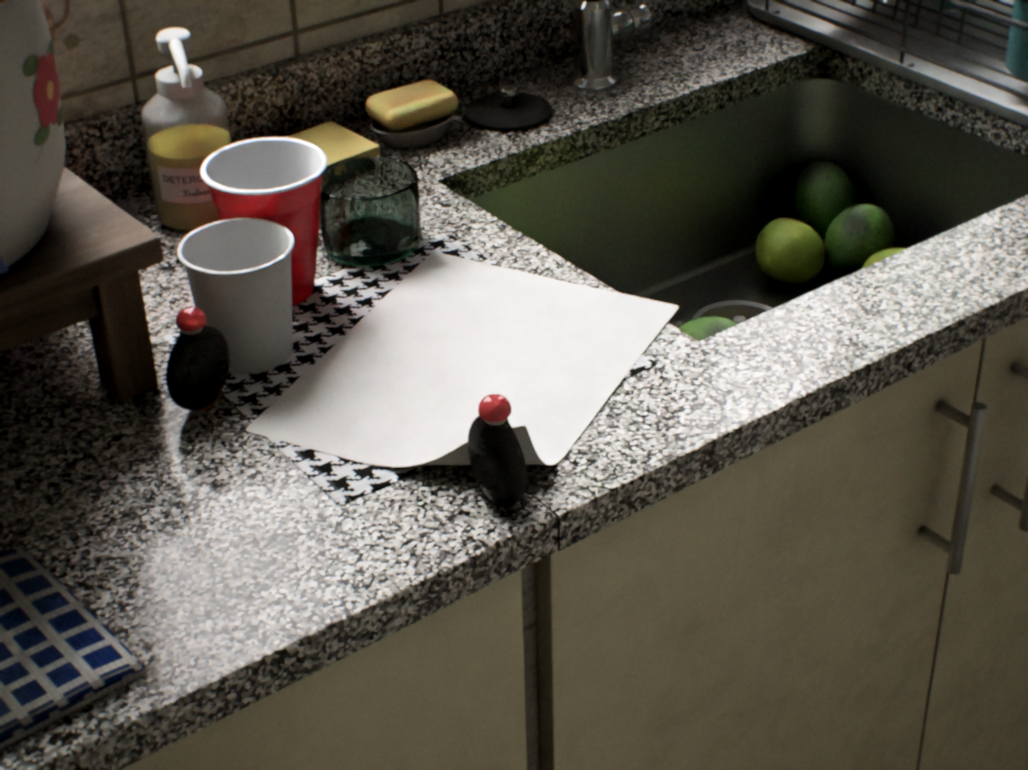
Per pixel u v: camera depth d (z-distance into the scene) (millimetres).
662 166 1644
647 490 1115
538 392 1187
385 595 1009
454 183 1491
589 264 1635
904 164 1679
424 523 1067
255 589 1017
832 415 1256
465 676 1126
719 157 1688
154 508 1088
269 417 1169
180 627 990
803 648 1381
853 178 1742
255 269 1162
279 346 1217
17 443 1154
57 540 1062
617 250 1651
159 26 1435
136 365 1187
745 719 1375
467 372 1212
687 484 1139
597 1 1622
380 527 1065
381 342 1248
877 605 1424
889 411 1302
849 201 1713
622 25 1622
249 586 1020
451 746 1151
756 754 1411
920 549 1427
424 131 1518
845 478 1306
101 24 1401
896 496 1364
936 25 1650
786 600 1332
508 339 1246
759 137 1712
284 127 1535
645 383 1196
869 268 1326
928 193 1665
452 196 1450
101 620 997
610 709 1249
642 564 1193
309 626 988
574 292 1305
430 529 1062
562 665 1188
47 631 981
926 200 1670
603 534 1150
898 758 1577
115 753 926
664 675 1273
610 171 1605
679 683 1290
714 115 1661
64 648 967
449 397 1185
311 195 1241
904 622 1467
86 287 1116
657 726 1298
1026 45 1539
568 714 1218
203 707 952
